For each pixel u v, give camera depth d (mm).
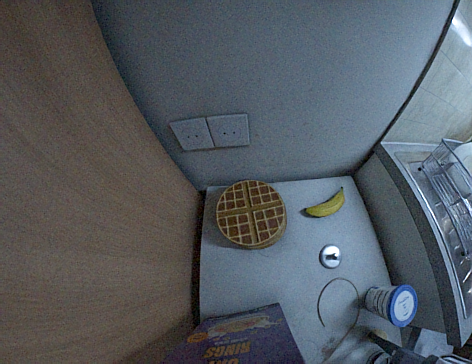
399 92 207
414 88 191
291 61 176
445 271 105
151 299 136
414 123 270
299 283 261
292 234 340
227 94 214
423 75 156
